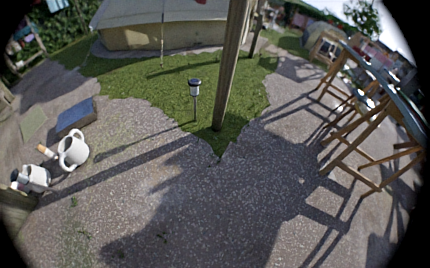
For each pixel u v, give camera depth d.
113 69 1.535
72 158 0.697
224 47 0.535
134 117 1.074
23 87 1.407
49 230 0.495
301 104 1.356
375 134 1.261
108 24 1.448
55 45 2.302
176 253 0.584
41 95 1.238
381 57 0.449
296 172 0.892
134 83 1.346
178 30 1.668
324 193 0.799
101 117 1.054
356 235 0.593
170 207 0.723
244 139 1.024
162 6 1.349
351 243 0.567
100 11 1.631
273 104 1.293
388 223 0.588
